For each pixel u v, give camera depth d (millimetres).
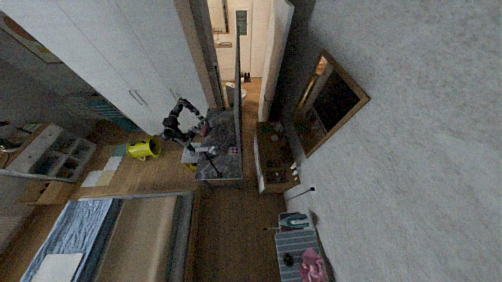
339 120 785
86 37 1131
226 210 1938
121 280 1070
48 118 2022
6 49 1540
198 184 2139
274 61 1381
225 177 1411
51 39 1114
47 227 1743
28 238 1668
